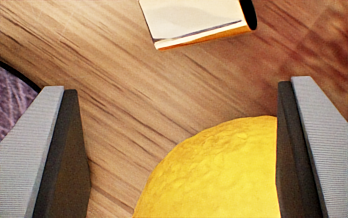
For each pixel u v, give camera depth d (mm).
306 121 97
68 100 107
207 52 191
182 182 162
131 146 220
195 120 205
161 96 205
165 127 211
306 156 92
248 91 194
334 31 175
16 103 208
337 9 171
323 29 175
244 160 159
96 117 218
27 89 213
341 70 180
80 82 213
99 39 202
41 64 215
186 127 208
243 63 189
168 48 184
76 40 205
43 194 89
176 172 166
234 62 190
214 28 176
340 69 180
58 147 97
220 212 153
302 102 101
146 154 219
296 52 181
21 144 96
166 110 207
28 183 88
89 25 200
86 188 115
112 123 217
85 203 113
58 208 92
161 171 172
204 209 155
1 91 208
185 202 158
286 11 176
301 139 96
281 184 108
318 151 90
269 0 176
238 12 171
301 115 99
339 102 185
